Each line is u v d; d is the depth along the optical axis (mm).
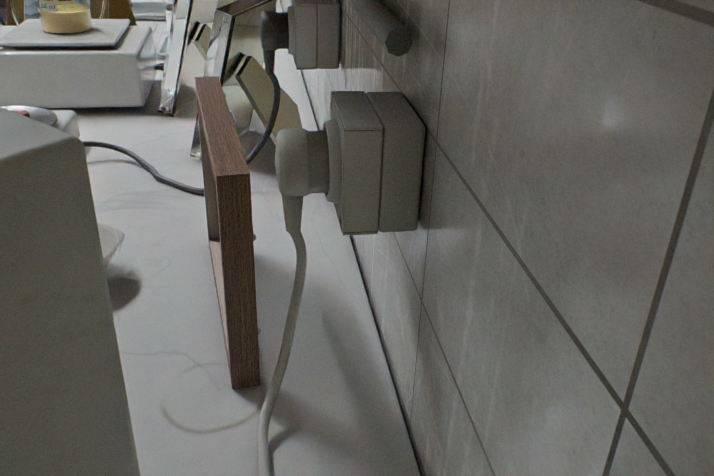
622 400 183
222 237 419
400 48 379
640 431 175
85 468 320
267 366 500
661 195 161
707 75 143
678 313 157
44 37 954
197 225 690
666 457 164
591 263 197
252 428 445
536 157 231
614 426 188
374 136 367
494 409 285
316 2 688
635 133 171
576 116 201
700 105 146
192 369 495
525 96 238
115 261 624
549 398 230
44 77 942
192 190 751
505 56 255
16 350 270
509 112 253
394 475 414
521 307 250
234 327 452
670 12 155
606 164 186
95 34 979
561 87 210
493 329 282
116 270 610
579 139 200
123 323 541
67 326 287
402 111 388
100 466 328
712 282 145
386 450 432
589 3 191
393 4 443
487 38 273
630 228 175
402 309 459
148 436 436
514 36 245
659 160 161
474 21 288
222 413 457
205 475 410
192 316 552
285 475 412
